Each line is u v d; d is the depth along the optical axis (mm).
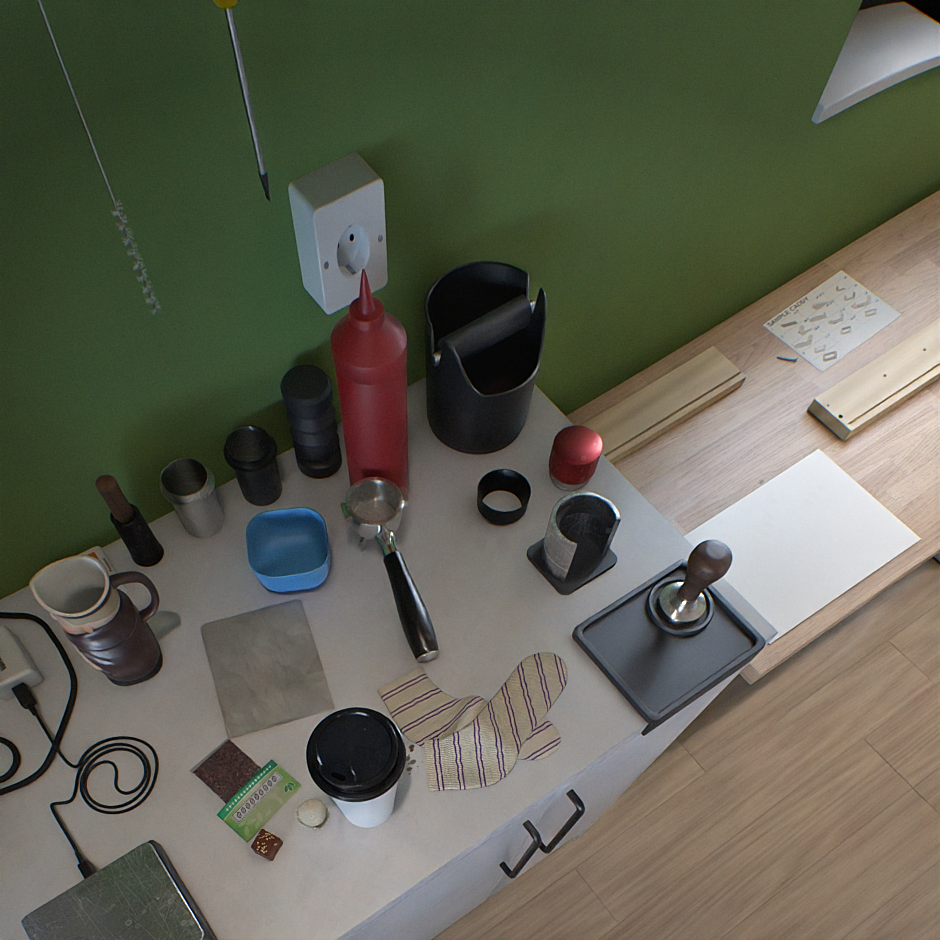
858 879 1574
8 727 692
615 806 1624
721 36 729
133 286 575
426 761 680
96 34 451
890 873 1579
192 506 716
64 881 643
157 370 641
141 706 701
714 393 1058
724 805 1628
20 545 701
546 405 832
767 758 1667
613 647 722
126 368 623
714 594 738
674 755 1667
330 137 578
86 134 487
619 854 1587
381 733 532
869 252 1169
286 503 783
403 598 692
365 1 522
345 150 592
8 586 732
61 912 602
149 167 522
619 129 742
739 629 730
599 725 699
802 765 1662
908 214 1197
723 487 1021
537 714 694
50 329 565
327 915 635
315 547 756
